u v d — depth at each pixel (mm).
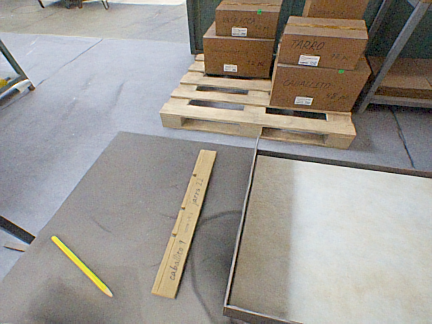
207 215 427
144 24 3348
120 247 392
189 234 395
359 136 1673
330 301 307
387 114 1829
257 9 1654
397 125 1740
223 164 507
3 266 1142
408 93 1680
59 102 2080
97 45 2899
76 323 323
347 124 1551
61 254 387
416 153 1549
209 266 367
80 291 349
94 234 409
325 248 353
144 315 326
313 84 1524
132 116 1908
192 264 370
